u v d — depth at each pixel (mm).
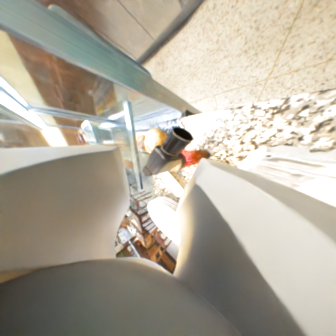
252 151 132
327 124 89
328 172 84
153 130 191
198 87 879
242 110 124
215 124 150
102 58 160
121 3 645
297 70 529
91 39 145
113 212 54
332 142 90
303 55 502
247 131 128
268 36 549
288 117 102
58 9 128
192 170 216
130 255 3555
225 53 686
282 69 558
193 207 52
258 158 125
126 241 4070
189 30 772
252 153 127
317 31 458
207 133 164
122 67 183
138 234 2153
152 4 645
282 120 105
